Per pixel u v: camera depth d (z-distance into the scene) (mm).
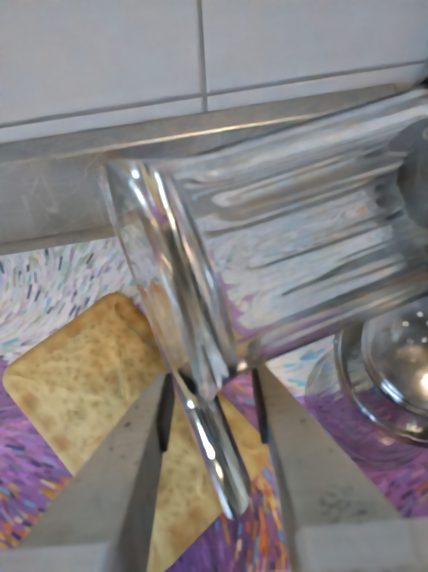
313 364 343
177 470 291
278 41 300
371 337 221
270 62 313
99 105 320
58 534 86
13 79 292
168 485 286
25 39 271
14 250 396
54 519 91
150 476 118
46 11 259
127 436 121
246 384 338
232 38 292
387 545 72
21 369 333
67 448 314
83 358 323
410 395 209
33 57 281
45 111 317
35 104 311
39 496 311
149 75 306
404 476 308
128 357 324
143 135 327
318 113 330
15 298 375
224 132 328
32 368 333
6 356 354
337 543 73
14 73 288
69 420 305
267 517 301
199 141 332
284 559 290
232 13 278
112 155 329
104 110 324
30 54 279
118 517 90
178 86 317
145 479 112
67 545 83
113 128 331
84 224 394
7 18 259
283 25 290
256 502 305
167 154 338
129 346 330
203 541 296
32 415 321
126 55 290
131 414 134
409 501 302
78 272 383
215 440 180
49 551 77
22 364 335
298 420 121
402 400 212
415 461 312
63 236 400
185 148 336
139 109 329
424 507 300
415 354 211
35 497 311
